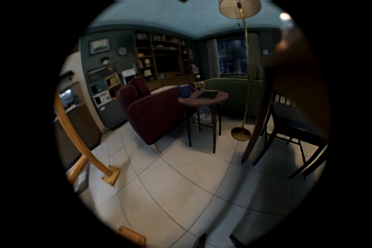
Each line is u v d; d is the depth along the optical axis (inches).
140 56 63.03
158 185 18.71
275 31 40.81
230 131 37.06
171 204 13.62
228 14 14.30
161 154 30.28
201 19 62.02
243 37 78.31
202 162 25.45
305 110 2.21
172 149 32.39
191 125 46.68
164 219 9.55
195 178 20.59
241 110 36.64
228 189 15.77
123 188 15.49
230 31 82.89
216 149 29.48
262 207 7.99
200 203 13.67
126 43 46.57
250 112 34.10
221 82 36.27
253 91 28.91
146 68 72.86
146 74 71.66
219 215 9.99
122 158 27.69
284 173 12.49
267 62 6.37
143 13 31.58
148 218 8.98
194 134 39.39
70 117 15.04
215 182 18.49
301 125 8.09
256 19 40.29
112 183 15.10
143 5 21.29
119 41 39.80
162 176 21.66
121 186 15.93
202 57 140.10
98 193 9.53
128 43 48.20
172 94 27.08
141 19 39.27
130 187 16.53
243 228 5.21
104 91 40.88
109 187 13.86
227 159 24.65
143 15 34.44
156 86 79.63
